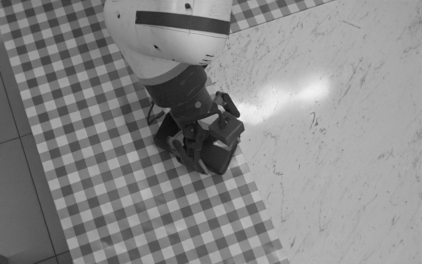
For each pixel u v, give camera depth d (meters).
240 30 1.185
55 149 1.081
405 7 1.224
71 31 1.164
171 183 1.071
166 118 1.082
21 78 1.124
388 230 1.062
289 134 1.115
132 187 1.064
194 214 1.054
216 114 0.975
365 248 1.049
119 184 1.065
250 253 1.036
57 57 1.143
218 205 1.062
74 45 1.154
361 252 1.046
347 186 1.086
